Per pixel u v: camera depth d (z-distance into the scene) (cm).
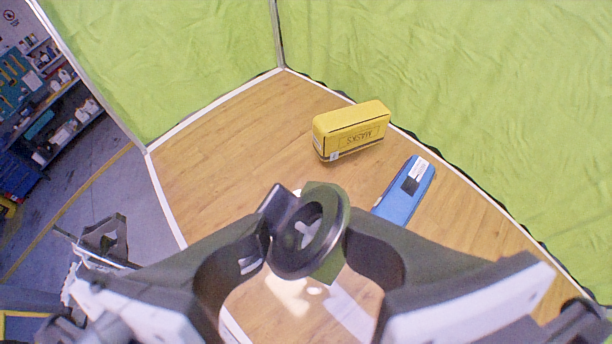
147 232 129.0
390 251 6.1
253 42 74.0
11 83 97.9
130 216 137.3
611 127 11.8
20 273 92.9
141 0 35.6
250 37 71.4
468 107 40.1
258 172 55.7
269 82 81.4
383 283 6.6
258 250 8.3
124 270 110.9
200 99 72.9
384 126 47.7
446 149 52.4
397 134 60.2
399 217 33.6
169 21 45.7
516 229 38.0
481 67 31.3
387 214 34.1
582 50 11.6
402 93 53.0
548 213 30.0
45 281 94.4
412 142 58.0
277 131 64.0
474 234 40.0
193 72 63.6
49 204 149.7
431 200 46.9
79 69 32.3
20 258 103.3
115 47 38.7
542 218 32.1
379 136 50.7
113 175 165.3
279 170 55.6
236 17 61.3
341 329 33.0
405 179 37.4
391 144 58.1
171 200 52.4
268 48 80.0
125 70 45.4
